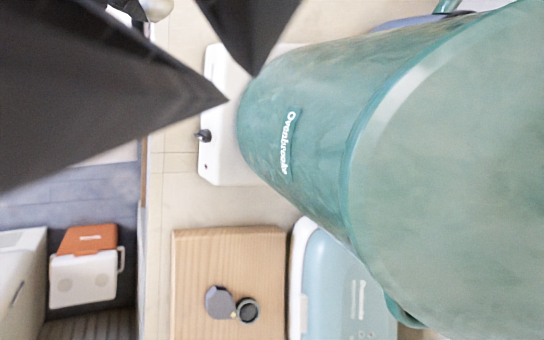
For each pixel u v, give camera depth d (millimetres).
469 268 219
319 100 268
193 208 559
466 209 207
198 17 487
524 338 241
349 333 530
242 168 475
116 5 270
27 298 1196
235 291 568
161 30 482
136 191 1500
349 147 218
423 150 204
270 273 573
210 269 552
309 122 269
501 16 202
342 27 531
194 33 491
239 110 424
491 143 200
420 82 202
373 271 231
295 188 300
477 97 200
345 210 222
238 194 568
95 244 1330
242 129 410
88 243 1338
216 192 560
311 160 262
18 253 1184
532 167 203
